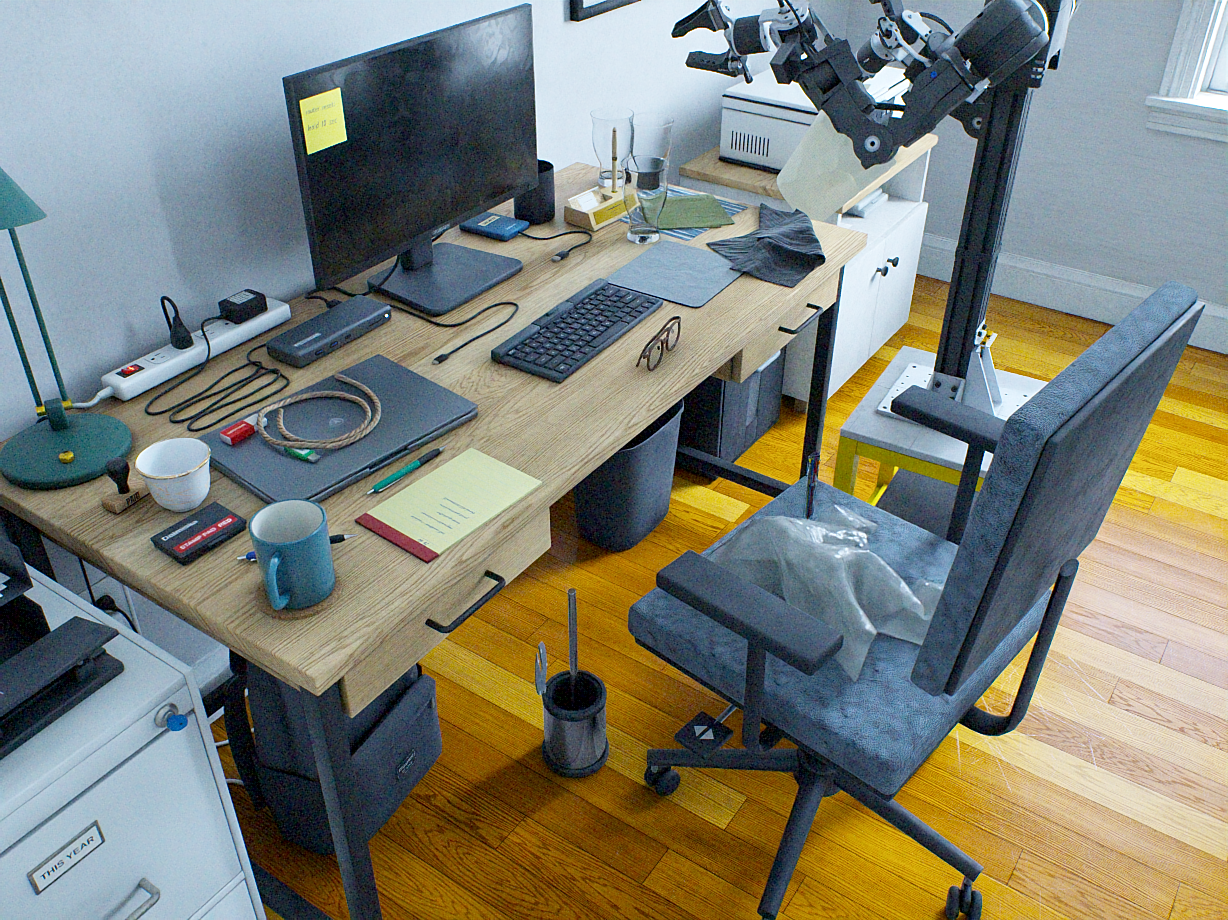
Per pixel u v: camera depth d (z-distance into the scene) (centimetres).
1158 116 305.4
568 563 245.8
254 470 142.7
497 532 136.1
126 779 119.6
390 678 131.7
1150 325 125.5
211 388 163.4
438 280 190.2
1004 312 345.7
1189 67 295.8
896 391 213.2
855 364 302.4
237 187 174.8
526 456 149.3
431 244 194.4
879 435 202.4
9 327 151.3
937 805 193.0
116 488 142.9
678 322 173.3
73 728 115.3
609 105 251.9
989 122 180.1
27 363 145.0
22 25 139.8
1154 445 285.2
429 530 135.5
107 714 116.9
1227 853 185.2
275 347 168.4
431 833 187.8
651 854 184.6
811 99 172.5
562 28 229.0
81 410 158.3
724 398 258.4
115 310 163.9
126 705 117.9
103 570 148.4
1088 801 193.8
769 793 194.9
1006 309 347.4
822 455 280.8
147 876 127.2
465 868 182.3
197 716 125.5
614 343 175.1
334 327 172.9
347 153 165.1
